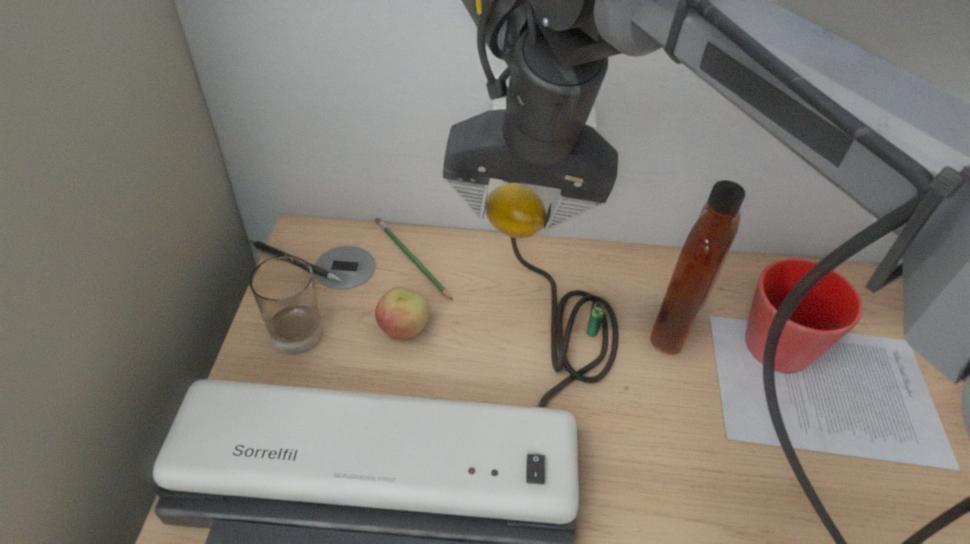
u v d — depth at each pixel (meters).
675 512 0.625
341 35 0.694
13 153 0.473
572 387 0.716
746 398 0.716
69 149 0.533
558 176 0.480
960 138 0.200
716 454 0.669
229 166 0.835
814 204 0.816
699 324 0.787
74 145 0.539
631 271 0.842
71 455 0.569
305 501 0.565
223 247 0.845
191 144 0.737
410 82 0.729
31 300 0.504
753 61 0.243
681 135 0.756
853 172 0.221
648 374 0.733
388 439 0.580
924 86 0.223
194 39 0.709
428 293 0.799
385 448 0.574
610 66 0.699
